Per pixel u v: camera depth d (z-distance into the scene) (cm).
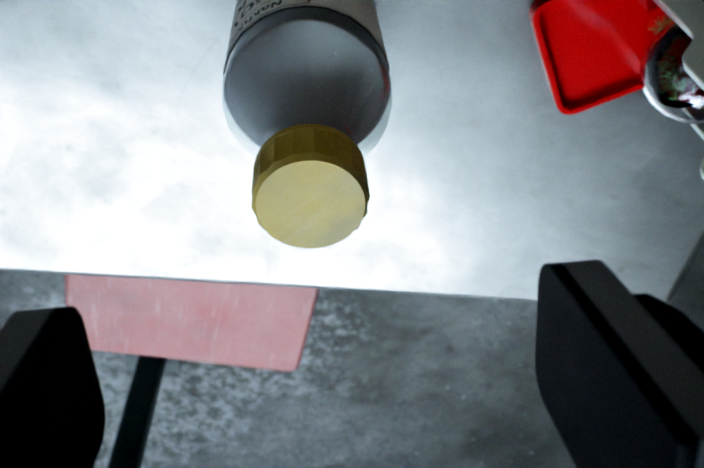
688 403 6.4
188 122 33.6
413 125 33.9
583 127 34.2
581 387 8.3
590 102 32.6
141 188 36.0
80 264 39.2
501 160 35.3
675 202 37.2
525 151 35.0
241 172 35.5
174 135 34.1
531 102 33.3
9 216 37.0
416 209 37.1
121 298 80.0
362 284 40.5
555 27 30.7
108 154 34.7
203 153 34.7
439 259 39.4
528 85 32.7
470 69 32.2
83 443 9.1
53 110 33.2
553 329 9.1
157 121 33.6
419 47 31.5
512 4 30.3
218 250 38.7
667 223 38.0
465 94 33.0
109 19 30.5
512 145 34.8
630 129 34.3
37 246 38.3
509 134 34.4
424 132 34.2
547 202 37.0
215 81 32.3
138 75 32.1
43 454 7.9
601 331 7.5
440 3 30.2
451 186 36.2
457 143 34.6
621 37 31.0
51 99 32.8
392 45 31.4
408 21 30.7
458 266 39.8
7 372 7.7
